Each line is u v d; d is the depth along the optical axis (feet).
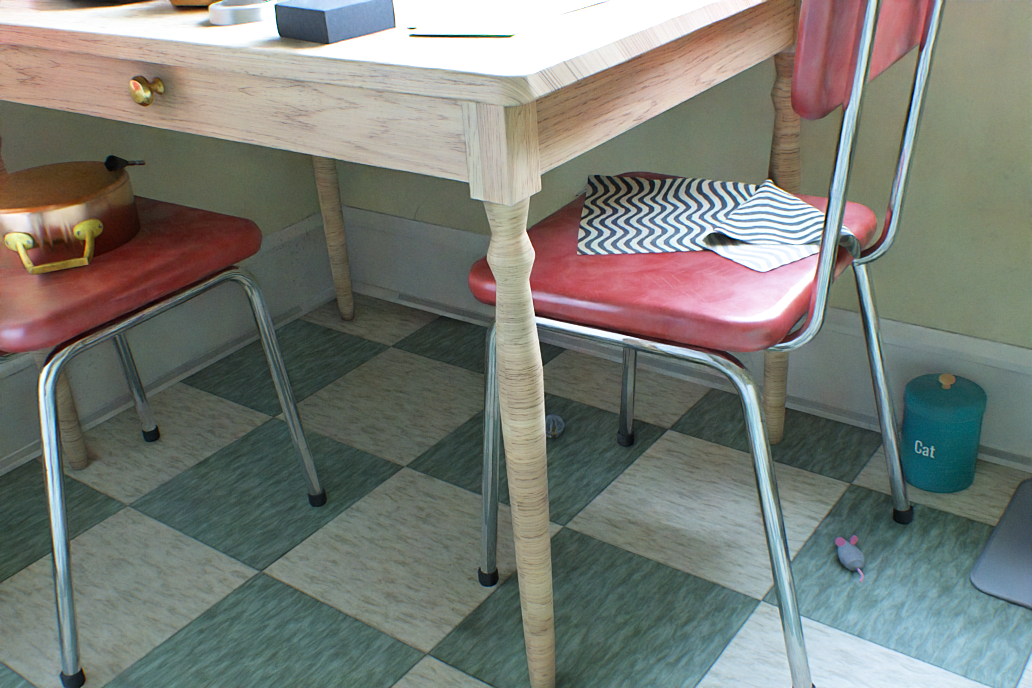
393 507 5.397
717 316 3.645
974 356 5.253
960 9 4.723
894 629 4.402
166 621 4.756
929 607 4.501
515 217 3.307
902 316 5.461
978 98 4.827
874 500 5.175
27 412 6.006
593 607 4.644
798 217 4.233
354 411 6.268
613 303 3.814
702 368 6.266
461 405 6.243
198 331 6.840
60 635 4.350
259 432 6.133
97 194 4.474
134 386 5.927
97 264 4.450
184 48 3.544
